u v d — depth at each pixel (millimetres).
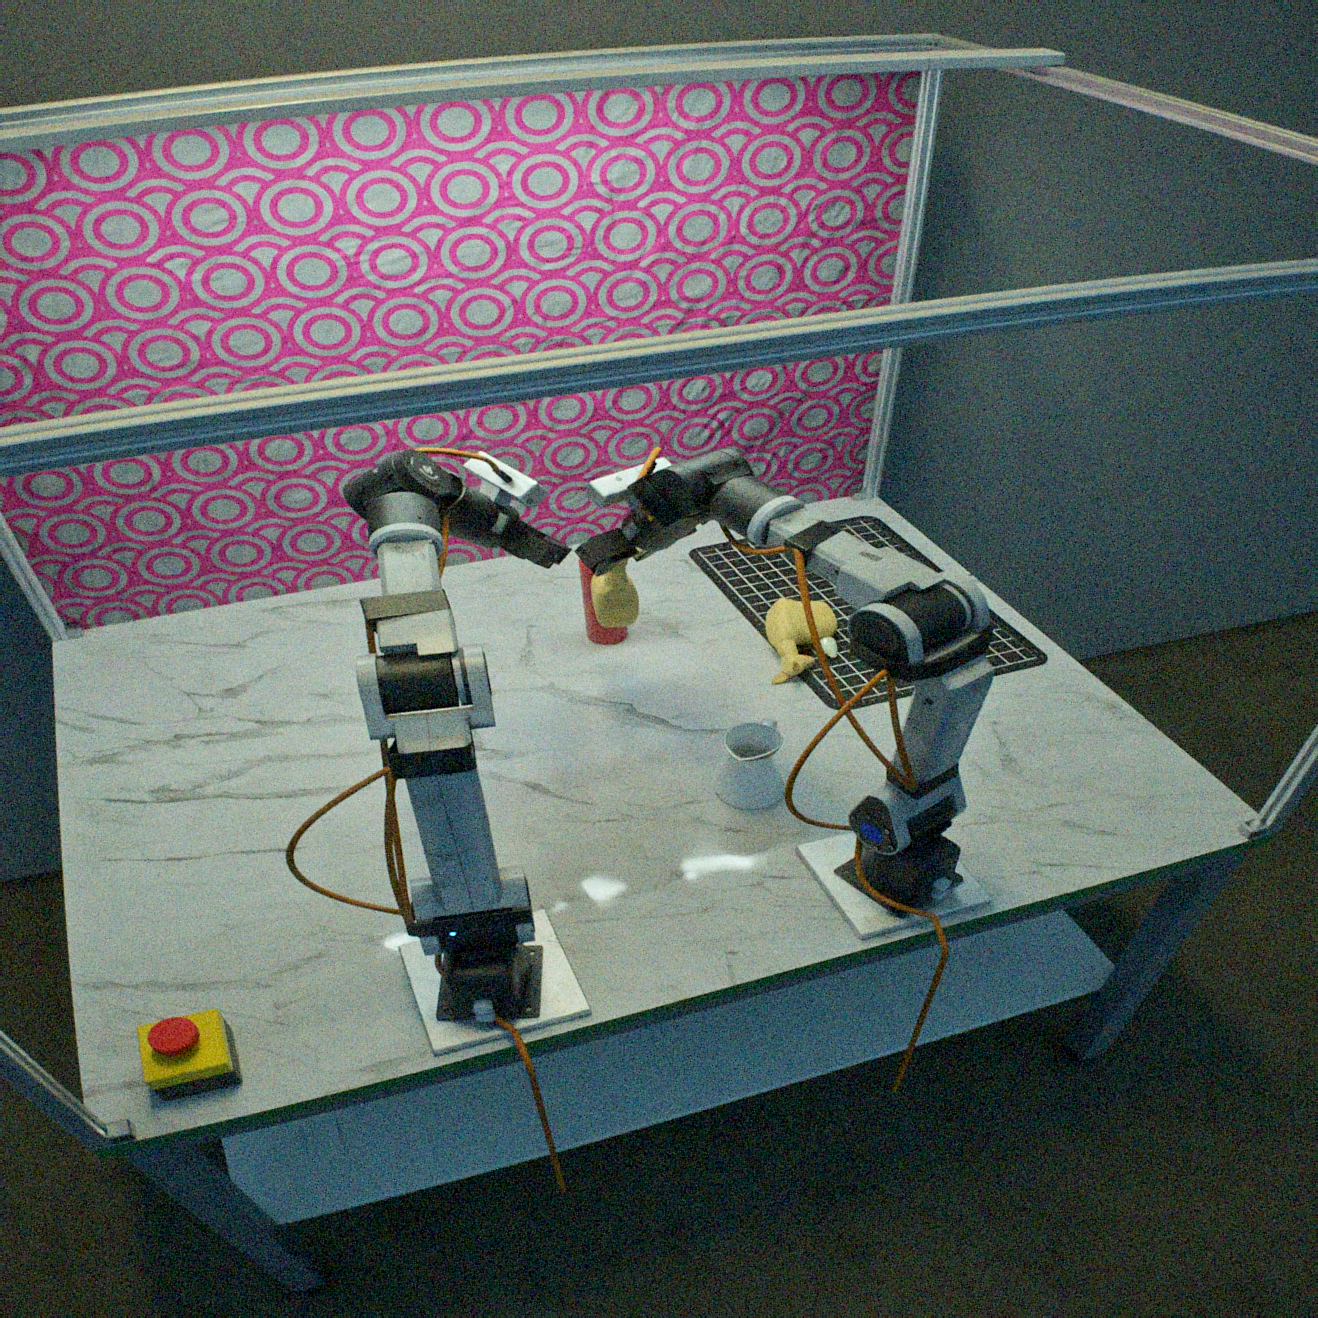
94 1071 1038
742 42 1272
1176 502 2237
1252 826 1251
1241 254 1816
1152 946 1466
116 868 1240
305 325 1369
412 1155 1421
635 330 1515
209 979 1124
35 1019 1823
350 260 1328
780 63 1086
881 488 1973
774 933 1163
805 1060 1526
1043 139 1561
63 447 503
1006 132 1538
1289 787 1202
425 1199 1585
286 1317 1442
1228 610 2577
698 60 1258
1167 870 1243
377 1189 1383
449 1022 1071
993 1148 1638
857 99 1369
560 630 1580
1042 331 1819
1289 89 1603
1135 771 1346
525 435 1582
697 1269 1501
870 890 1153
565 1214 1567
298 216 1271
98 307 1274
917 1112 1688
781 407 1686
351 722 1430
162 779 1351
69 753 1389
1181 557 2375
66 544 1485
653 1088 1495
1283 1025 1790
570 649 1545
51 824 1989
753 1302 1462
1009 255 1693
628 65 1239
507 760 1371
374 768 1363
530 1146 1431
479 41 1262
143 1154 1026
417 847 1261
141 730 1422
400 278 1363
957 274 1692
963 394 1869
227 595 1625
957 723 983
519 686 1483
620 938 1159
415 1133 1445
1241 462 2205
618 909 1189
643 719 1428
